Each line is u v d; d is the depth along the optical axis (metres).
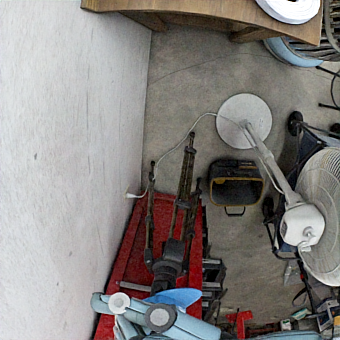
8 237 0.304
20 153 0.331
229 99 1.369
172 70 1.331
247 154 1.571
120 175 1.105
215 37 1.193
